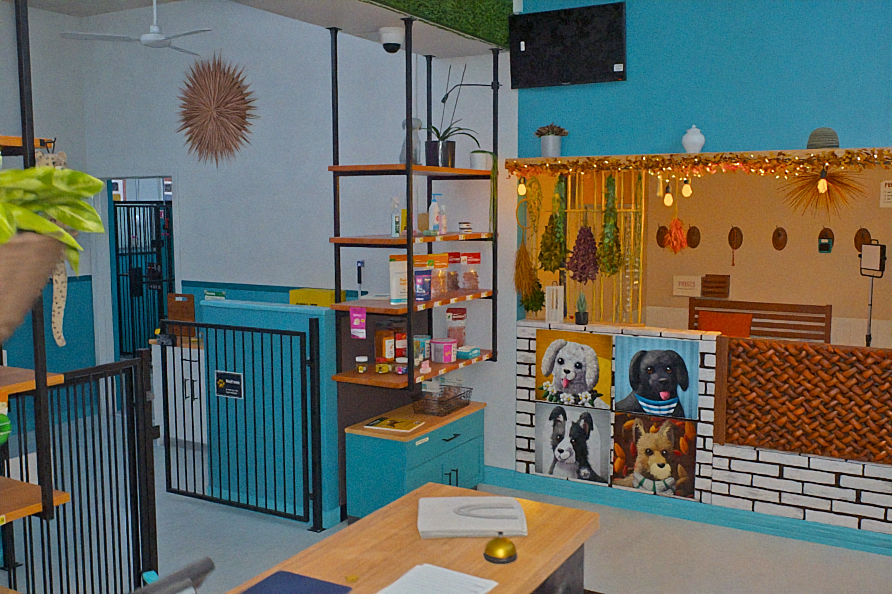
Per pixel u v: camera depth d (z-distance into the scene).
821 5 4.410
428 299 4.807
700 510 4.954
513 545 2.156
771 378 4.710
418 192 5.710
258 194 6.399
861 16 4.325
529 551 2.210
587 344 5.193
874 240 6.510
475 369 5.621
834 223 7.007
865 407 4.485
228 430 5.059
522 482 5.509
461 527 2.310
